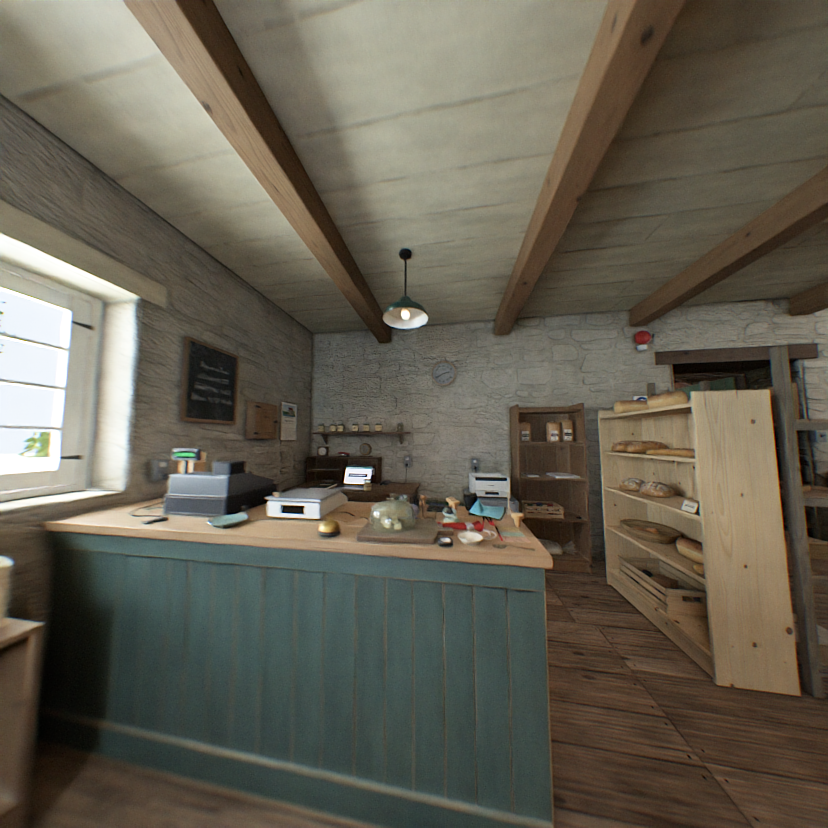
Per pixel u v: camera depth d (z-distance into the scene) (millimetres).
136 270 1580
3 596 896
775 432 2874
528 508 2784
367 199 1603
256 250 2032
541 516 2663
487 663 874
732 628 1386
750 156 1362
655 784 985
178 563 1098
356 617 957
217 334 2125
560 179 1278
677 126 1230
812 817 899
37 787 979
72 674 1150
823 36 956
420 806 861
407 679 913
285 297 2704
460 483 3133
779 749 1096
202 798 948
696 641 1498
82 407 1527
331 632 969
